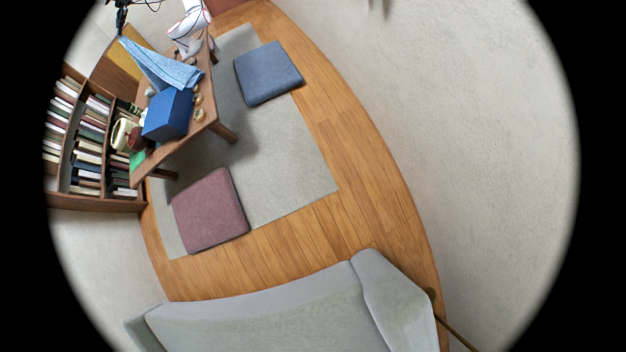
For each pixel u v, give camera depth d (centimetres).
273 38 108.5
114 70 50.7
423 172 63.0
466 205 40.7
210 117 53.9
